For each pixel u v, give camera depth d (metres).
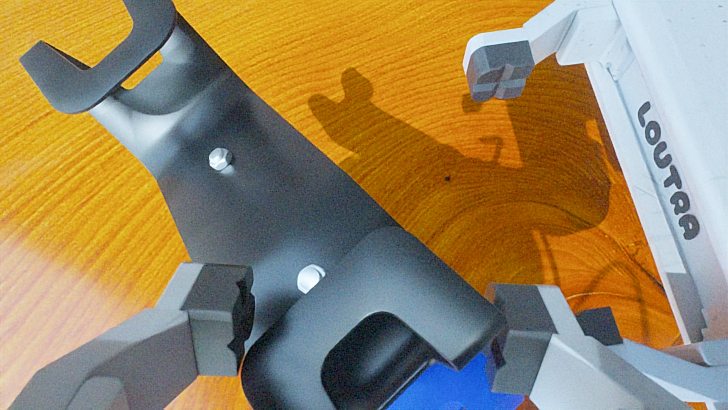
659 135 0.149
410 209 0.429
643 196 0.153
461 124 0.467
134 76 0.434
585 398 0.086
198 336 0.092
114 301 0.366
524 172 0.459
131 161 0.406
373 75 0.472
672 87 0.134
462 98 0.478
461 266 0.417
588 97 0.502
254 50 0.462
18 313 0.354
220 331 0.092
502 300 0.099
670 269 0.144
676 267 0.144
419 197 0.434
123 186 0.398
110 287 0.369
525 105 0.487
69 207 0.386
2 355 0.343
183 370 0.093
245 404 0.355
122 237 0.384
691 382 0.113
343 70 0.469
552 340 0.090
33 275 0.364
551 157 0.469
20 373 0.341
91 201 0.390
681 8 0.142
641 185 0.154
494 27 0.516
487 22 0.517
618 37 0.157
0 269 0.362
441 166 0.448
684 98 0.132
